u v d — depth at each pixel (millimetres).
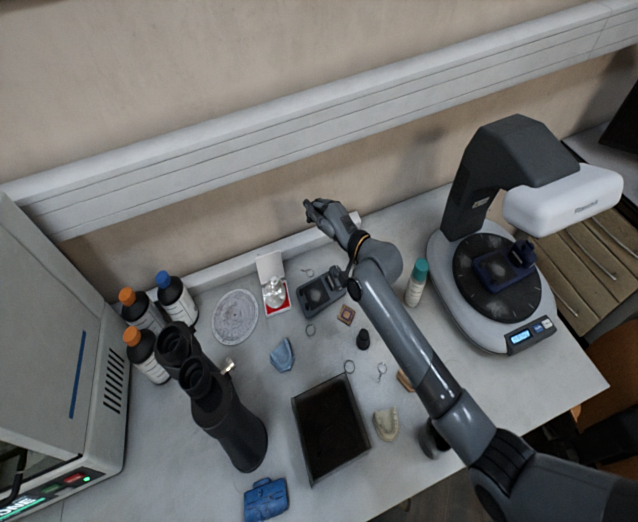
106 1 515
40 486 617
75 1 502
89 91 585
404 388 780
